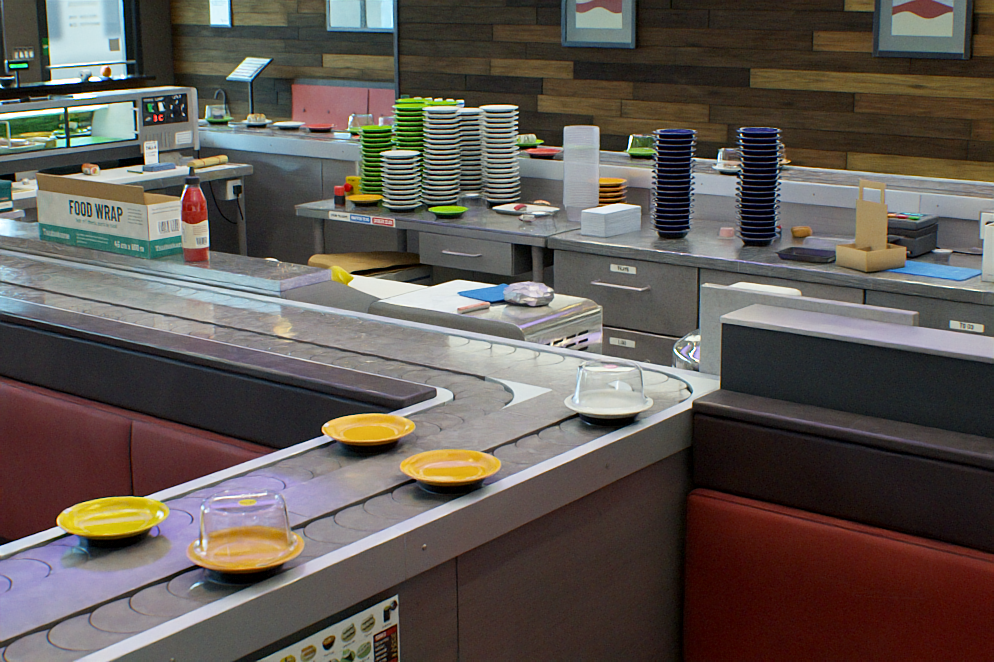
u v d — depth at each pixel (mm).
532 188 6072
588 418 2564
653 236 5255
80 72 10054
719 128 8221
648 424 2554
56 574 1943
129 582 1916
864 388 2538
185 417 3048
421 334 3210
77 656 1718
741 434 2590
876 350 2512
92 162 6394
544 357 3012
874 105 7649
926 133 7508
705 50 8181
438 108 5922
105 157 6443
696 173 5593
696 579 2666
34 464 3350
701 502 2635
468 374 2890
